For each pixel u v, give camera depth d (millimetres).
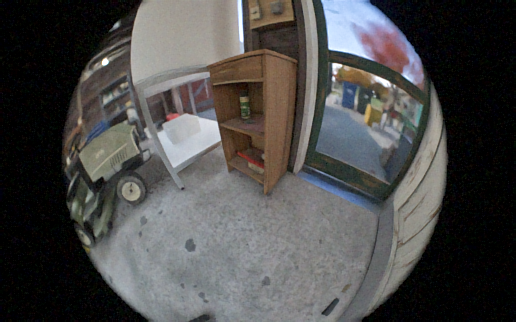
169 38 329
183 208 752
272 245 557
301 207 742
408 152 322
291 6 259
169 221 649
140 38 174
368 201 647
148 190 862
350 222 572
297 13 287
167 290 237
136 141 813
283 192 858
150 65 351
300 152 850
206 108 3062
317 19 316
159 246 477
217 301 270
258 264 471
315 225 621
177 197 830
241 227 659
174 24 274
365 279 191
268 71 386
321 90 649
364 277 216
